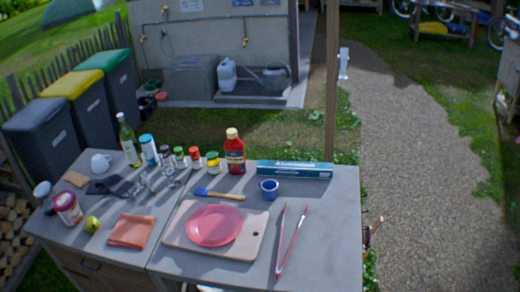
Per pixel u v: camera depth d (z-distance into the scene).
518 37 2.687
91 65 2.725
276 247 1.045
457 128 3.041
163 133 3.290
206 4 3.615
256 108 3.587
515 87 2.830
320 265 0.972
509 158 2.536
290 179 1.320
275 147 2.973
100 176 1.394
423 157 2.704
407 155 2.746
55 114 2.025
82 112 2.415
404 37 5.602
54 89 2.336
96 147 2.671
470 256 1.796
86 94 2.413
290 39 3.713
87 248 1.042
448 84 3.903
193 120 3.464
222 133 3.217
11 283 1.607
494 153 2.650
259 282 0.935
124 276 1.140
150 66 4.221
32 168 2.118
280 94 3.654
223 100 3.686
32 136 1.857
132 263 0.997
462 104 3.450
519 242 1.784
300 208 1.185
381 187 2.447
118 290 1.256
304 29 6.051
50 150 2.051
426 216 2.149
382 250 1.960
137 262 1.001
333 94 1.762
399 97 3.637
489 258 1.746
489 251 1.792
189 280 0.965
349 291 0.882
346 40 5.440
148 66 4.226
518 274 1.577
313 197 1.227
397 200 2.315
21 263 1.767
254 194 1.261
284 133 3.150
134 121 3.317
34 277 1.774
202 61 3.752
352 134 3.068
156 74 4.278
